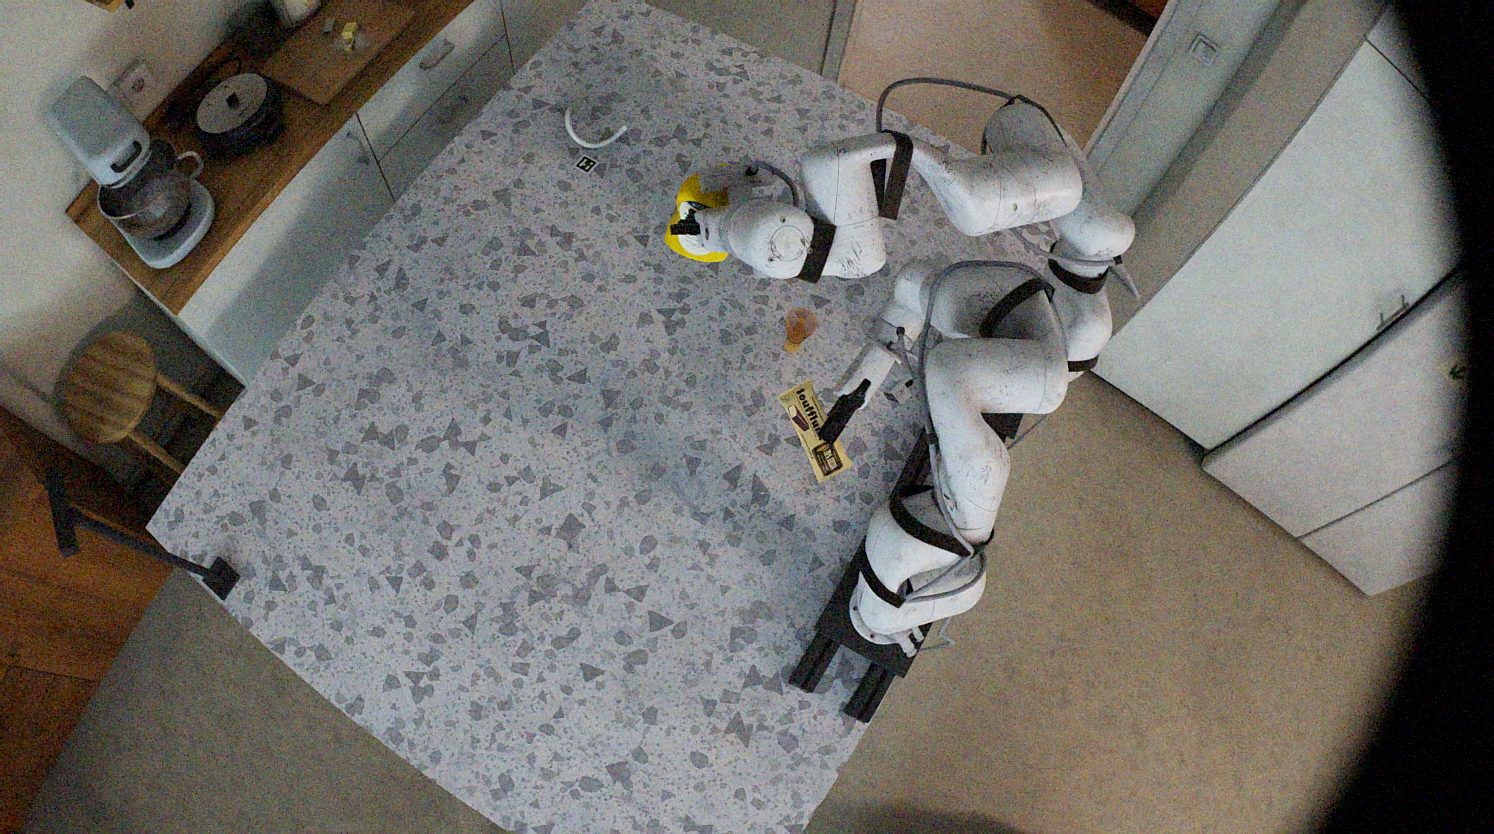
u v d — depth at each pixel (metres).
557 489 1.335
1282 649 1.759
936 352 0.806
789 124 1.653
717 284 1.489
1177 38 1.612
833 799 1.778
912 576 0.895
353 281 1.530
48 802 1.743
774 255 0.754
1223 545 1.955
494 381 1.425
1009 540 2.047
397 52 1.721
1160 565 1.959
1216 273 1.522
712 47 1.764
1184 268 1.594
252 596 1.265
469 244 1.552
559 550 1.290
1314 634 1.753
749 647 1.205
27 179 1.400
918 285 1.107
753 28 2.701
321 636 1.234
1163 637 1.859
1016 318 0.840
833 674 1.176
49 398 1.745
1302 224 1.215
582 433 1.376
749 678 1.183
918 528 0.820
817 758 1.117
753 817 1.081
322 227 1.822
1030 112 0.766
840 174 0.737
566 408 1.397
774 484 1.321
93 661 1.724
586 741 1.151
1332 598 1.794
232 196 1.566
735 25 2.740
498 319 1.478
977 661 1.906
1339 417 1.424
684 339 1.444
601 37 1.792
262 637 1.233
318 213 1.782
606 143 1.633
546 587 1.264
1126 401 2.202
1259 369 1.614
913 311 1.147
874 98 2.762
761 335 1.440
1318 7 1.023
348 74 1.671
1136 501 2.057
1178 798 1.616
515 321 1.474
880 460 1.328
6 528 1.294
